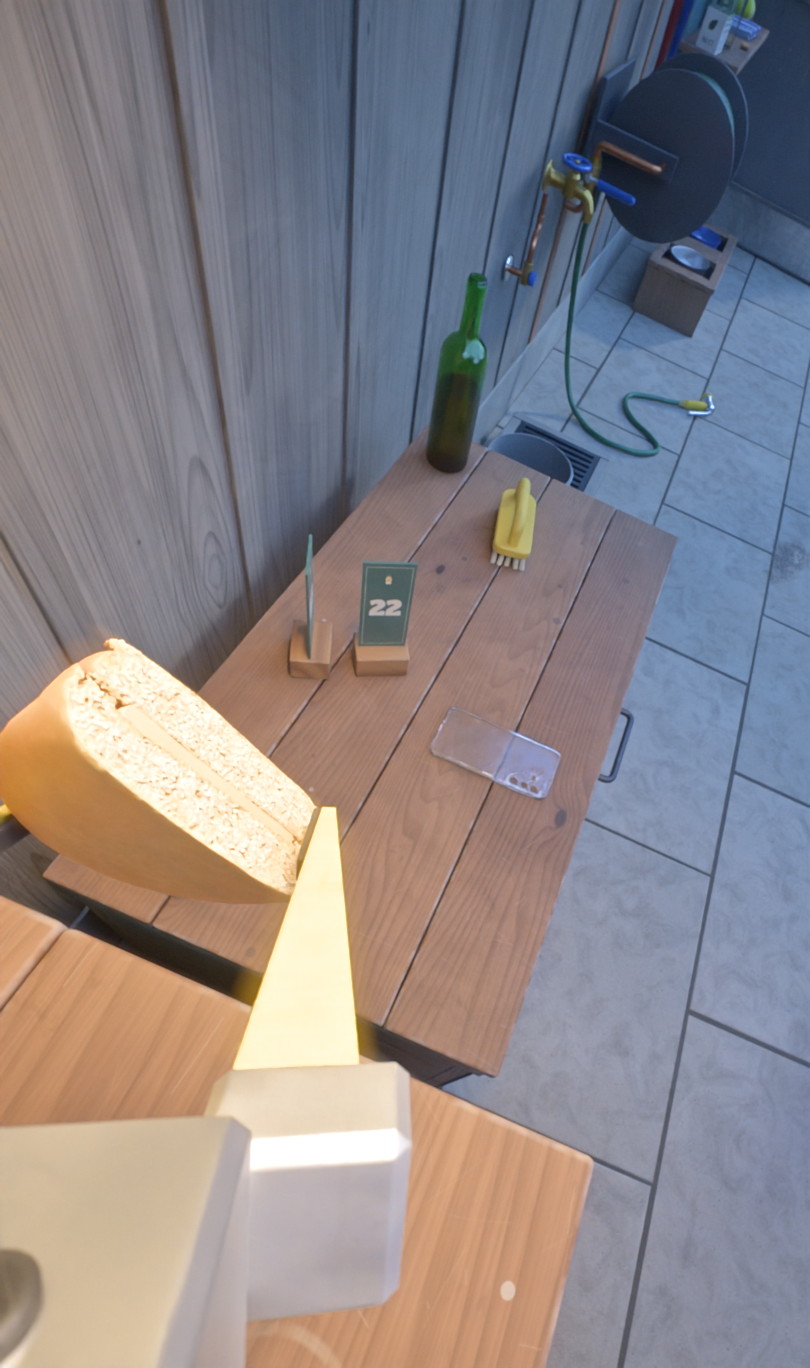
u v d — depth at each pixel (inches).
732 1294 41.95
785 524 88.69
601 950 51.43
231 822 5.46
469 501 43.90
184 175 22.38
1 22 15.58
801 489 94.35
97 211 19.95
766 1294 42.43
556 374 93.41
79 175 18.95
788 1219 45.01
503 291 62.60
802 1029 52.32
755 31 93.06
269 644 34.14
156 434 26.51
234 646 41.25
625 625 41.61
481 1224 10.93
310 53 25.48
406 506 42.09
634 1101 46.37
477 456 46.57
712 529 83.82
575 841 32.81
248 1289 2.28
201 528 32.32
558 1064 46.34
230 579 37.16
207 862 5.33
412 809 31.44
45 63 16.85
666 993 50.99
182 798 5.02
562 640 39.57
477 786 32.97
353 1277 2.36
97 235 20.29
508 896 30.43
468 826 31.73
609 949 51.64
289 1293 2.32
